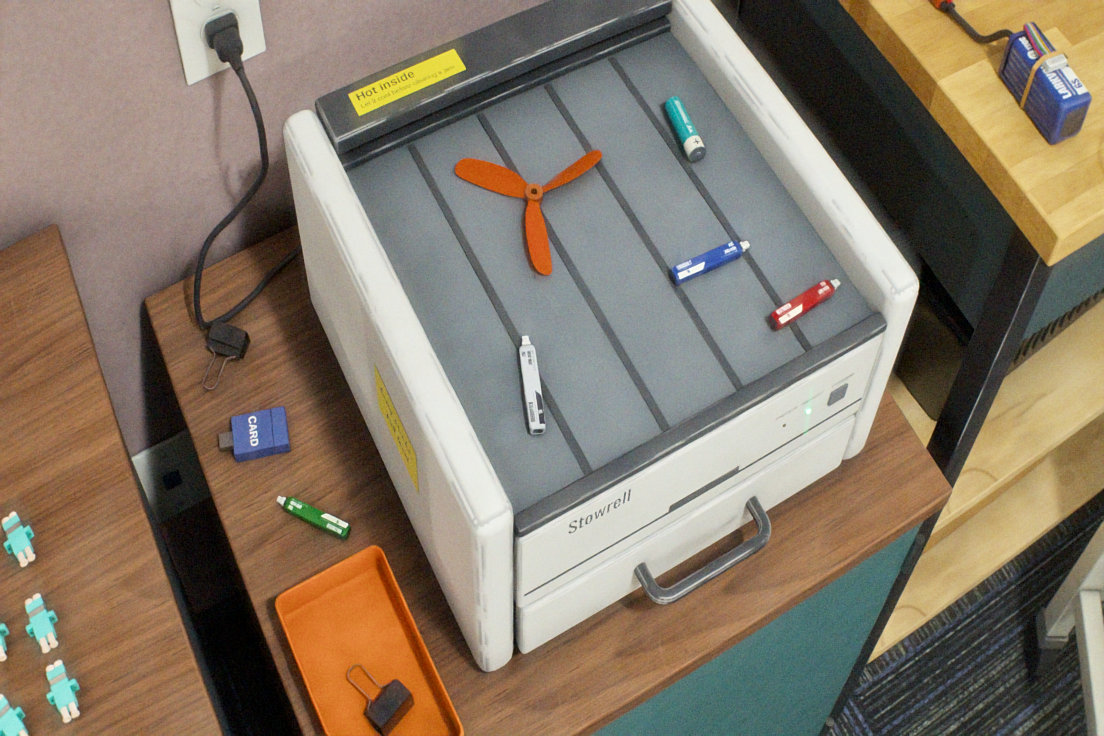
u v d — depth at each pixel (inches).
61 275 37.09
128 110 37.68
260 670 62.05
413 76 36.84
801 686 47.29
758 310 34.50
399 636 36.66
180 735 30.12
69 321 36.24
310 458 39.64
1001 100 34.89
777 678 44.53
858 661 55.02
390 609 37.08
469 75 36.90
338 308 37.05
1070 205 32.97
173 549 54.61
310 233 37.35
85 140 37.50
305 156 35.31
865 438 38.90
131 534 32.83
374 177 36.60
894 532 38.81
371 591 37.35
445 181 36.56
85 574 32.19
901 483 39.56
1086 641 54.60
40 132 36.30
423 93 36.51
